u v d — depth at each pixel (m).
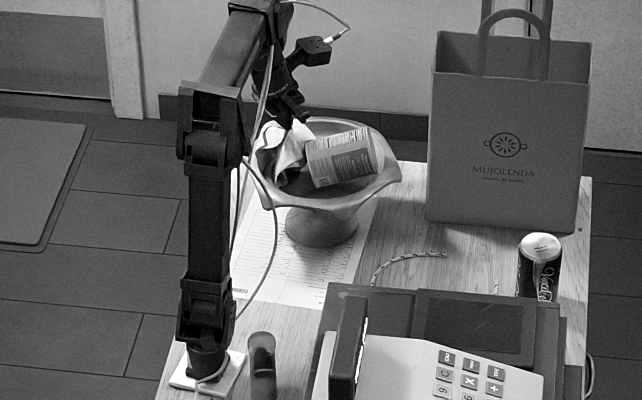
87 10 4.205
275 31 2.516
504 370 2.360
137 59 4.201
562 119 2.652
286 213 2.840
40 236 3.953
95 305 3.788
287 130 2.704
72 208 4.050
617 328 3.719
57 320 3.751
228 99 2.319
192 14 4.108
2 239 3.942
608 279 3.842
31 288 3.832
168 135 4.269
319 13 4.054
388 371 2.319
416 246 2.774
